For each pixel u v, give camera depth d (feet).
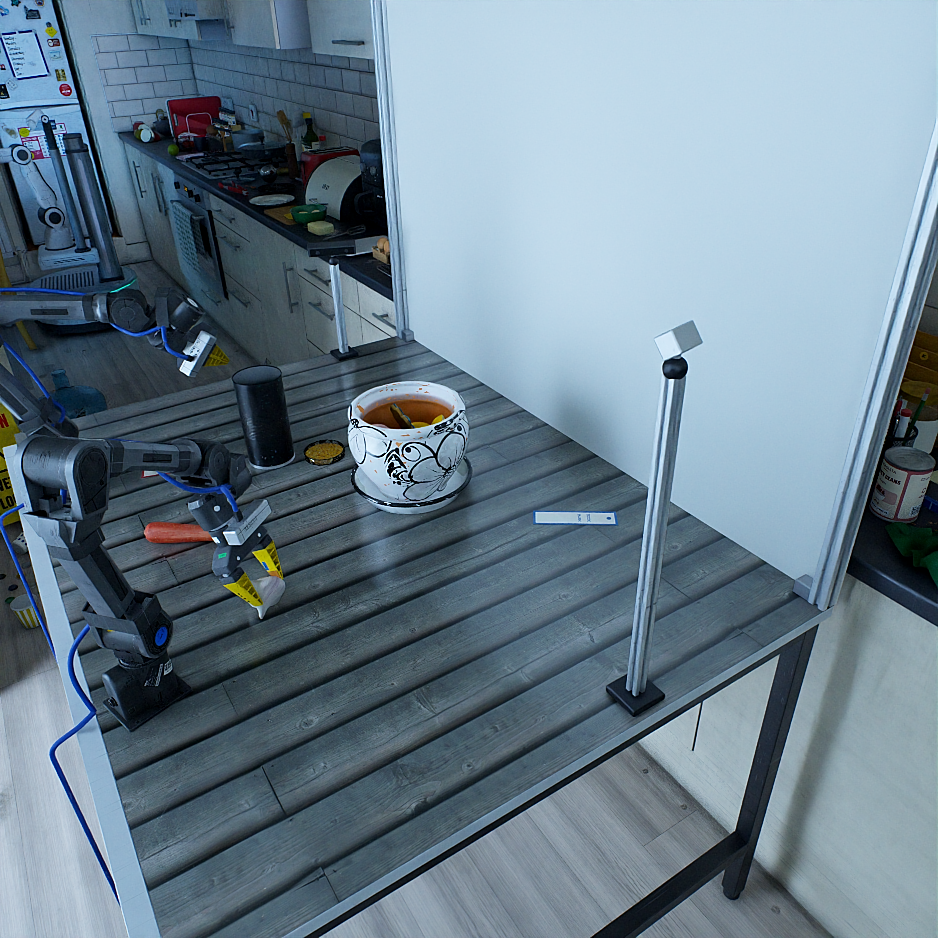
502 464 5.482
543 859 5.894
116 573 3.269
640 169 4.382
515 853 5.941
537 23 4.725
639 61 4.155
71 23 16.744
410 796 3.246
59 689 7.489
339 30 9.257
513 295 5.832
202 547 4.755
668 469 2.996
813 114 3.429
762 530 4.435
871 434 3.557
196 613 4.248
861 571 4.142
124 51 17.491
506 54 5.057
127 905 2.900
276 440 5.424
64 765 6.742
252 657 3.953
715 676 3.758
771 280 3.874
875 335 3.499
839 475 3.886
